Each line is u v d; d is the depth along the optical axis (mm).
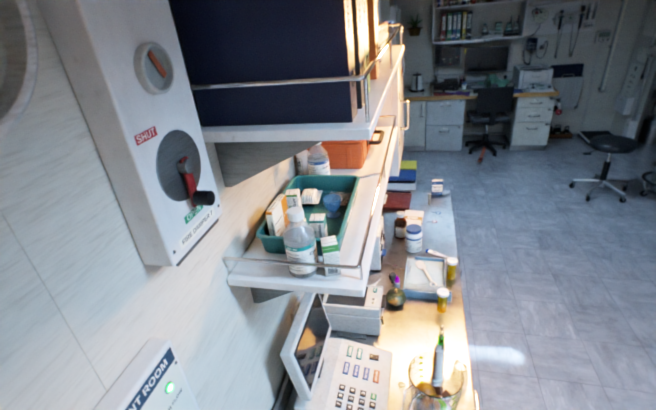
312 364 993
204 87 569
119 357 487
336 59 531
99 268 453
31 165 371
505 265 2875
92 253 443
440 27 4838
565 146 4757
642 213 3305
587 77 4748
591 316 2369
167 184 493
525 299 2548
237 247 800
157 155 474
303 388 942
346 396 1020
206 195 527
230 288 773
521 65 4744
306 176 1038
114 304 477
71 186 414
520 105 4464
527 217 3424
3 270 349
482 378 2067
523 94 4373
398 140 1563
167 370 527
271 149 676
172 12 573
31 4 369
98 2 384
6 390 355
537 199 3685
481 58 4758
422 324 1276
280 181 1035
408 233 1607
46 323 390
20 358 366
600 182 3591
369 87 737
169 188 497
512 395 1965
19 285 363
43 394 390
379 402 1017
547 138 4573
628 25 4410
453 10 4726
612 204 3477
